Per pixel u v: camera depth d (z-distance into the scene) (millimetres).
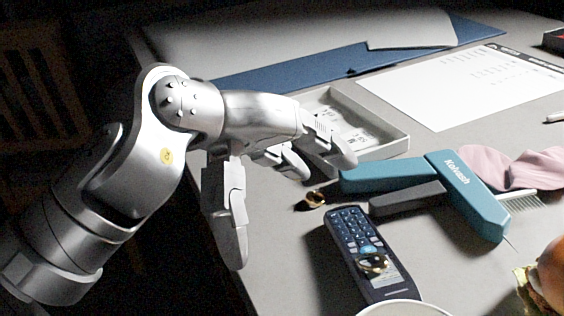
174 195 2063
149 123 293
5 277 272
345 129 673
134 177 277
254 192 574
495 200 478
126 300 1648
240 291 477
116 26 2822
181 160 301
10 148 1460
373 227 468
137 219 320
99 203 318
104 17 2775
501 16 1014
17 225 283
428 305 299
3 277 274
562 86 716
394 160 559
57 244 276
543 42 852
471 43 903
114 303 1642
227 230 351
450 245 465
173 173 293
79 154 284
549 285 335
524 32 921
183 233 1917
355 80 817
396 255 462
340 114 706
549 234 464
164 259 1801
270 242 497
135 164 276
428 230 486
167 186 290
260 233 510
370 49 908
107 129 283
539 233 466
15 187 1559
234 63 921
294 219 524
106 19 2784
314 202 533
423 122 669
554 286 331
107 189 277
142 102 296
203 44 1033
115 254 1854
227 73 885
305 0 1256
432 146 617
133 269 1773
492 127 641
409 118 686
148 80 303
